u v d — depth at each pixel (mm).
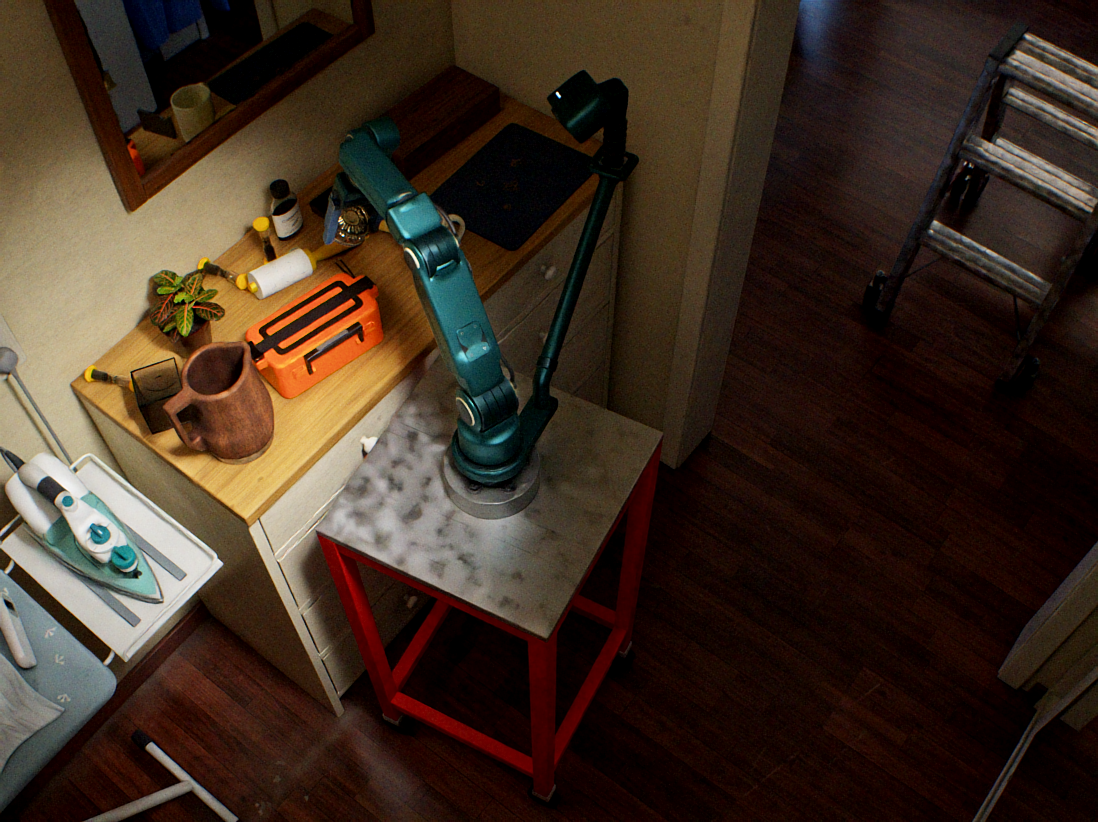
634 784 2394
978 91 2471
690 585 2620
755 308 3021
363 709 2484
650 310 2373
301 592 1989
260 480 1704
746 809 2364
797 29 3640
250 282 1855
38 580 1674
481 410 1486
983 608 2580
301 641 2106
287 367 1705
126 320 1837
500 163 2024
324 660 2238
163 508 2053
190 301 1792
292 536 1852
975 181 3103
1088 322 3003
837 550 2659
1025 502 2719
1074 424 2833
